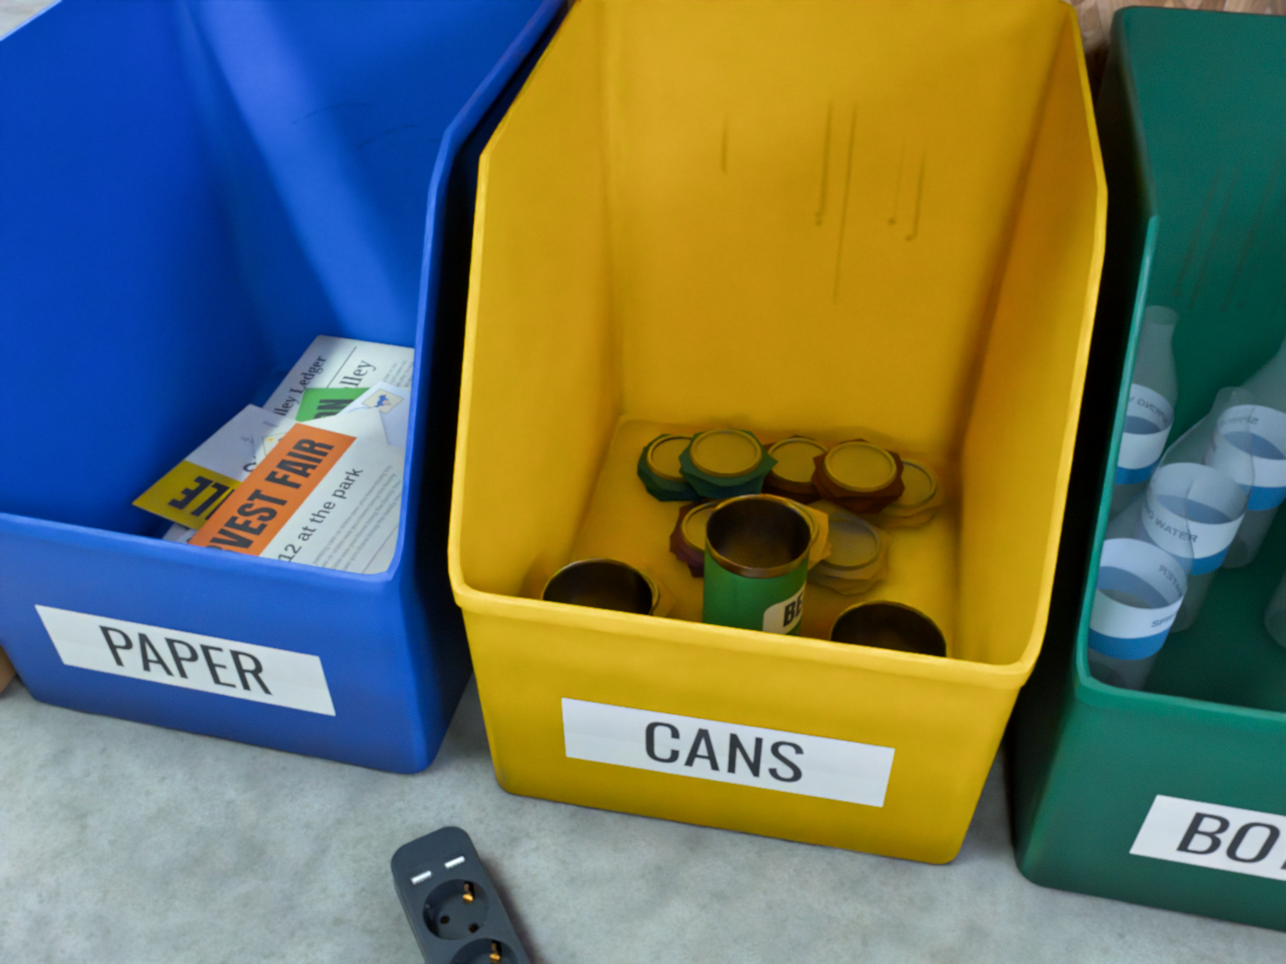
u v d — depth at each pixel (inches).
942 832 29.97
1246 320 36.96
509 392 29.78
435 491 29.73
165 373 39.70
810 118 35.69
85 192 34.65
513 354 29.74
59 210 33.69
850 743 28.32
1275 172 33.90
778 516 35.00
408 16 36.21
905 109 34.97
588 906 30.31
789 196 37.43
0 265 31.78
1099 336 28.40
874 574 37.68
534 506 33.52
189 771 33.31
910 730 27.61
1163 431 36.15
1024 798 30.52
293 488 38.25
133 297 37.49
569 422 36.60
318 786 32.93
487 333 27.54
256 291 44.17
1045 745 28.34
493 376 28.36
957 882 30.72
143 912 30.26
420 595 29.80
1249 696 34.76
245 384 44.75
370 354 43.97
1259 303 36.51
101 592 30.57
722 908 30.24
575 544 39.27
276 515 37.35
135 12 35.73
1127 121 27.77
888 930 29.79
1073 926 29.83
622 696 28.81
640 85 36.02
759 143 36.49
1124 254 26.66
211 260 41.44
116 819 32.22
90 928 29.96
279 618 29.58
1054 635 29.17
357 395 42.16
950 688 26.41
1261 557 38.82
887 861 31.17
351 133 39.23
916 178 36.27
